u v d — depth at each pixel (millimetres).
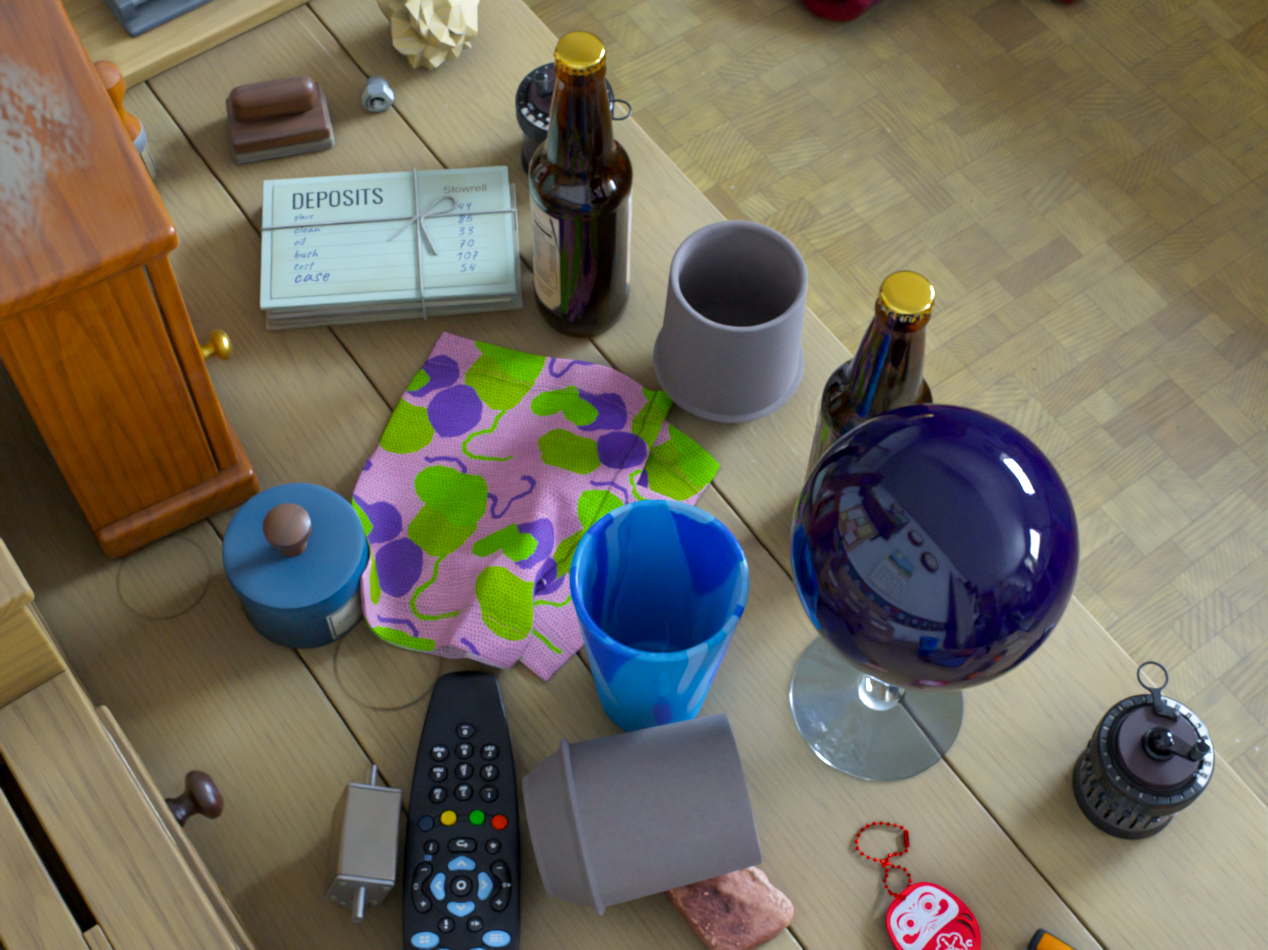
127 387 878
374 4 1223
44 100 828
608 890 846
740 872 900
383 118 1170
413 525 1009
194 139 1155
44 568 990
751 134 2154
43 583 985
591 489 998
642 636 970
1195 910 912
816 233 2078
